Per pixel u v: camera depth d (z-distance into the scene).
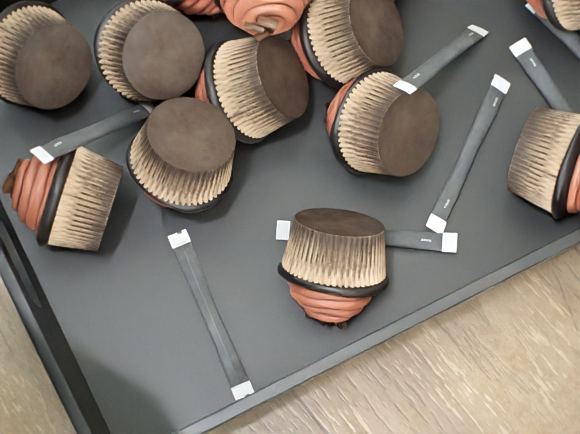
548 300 0.937
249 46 0.916
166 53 0.920
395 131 0.906
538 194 0.910
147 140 0.888
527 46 0.977
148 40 0.913
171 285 0.936
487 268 0.938
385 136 0.901
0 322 0.935
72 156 0.900
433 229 0.940
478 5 0.991
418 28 0.986
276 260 0.940
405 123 0.911
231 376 0.914
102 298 0.934
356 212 0.922
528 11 0.989
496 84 0.968
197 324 0.928
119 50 0.911
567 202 0.908
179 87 0.929
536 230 0.945
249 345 0.924
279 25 0.901
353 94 0.912
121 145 0.963
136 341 0.925
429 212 0.949
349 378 0.924
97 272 0.939
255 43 0.915
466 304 0.937
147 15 0.910
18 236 0.946
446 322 0.934
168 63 0.922
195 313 0.930
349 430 0.914
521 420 0.916
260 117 0.918
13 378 0.925
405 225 0.946
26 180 0.898
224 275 0.938
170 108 0.904
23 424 0.916
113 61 0.920
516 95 0.972
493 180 0.955
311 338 0.925
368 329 0.927
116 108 0.971
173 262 0.940
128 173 0.958
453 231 0.945
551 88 0.966
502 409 0.918
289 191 0.953
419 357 0.927
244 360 0.922
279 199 0.952
